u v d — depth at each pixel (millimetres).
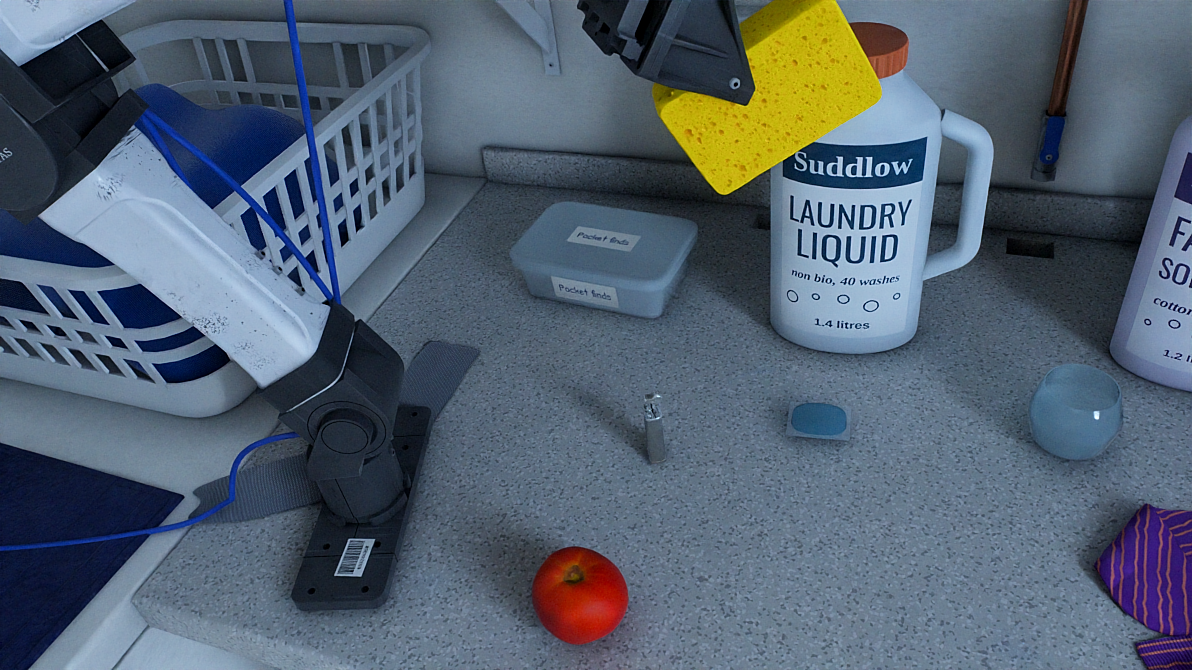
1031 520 660
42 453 832
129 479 794
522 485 740
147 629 715
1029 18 816
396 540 690
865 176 701
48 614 684
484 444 781
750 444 748
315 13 1079
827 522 679
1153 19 782
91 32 536
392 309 948
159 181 548
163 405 837
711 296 907
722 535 680
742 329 862
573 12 965
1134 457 694
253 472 780
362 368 644
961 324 834
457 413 814
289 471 775
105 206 522
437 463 769
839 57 533
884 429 745
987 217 937
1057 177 899
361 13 1057
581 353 860
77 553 728
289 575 694
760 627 617
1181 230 669
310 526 730
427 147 1149
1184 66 797
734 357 833
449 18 1021
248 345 598
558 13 972
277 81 1165
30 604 693
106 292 798
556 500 724
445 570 682
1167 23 781
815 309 795
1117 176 878
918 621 608
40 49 468
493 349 879
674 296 913
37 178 493
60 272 692
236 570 703
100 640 672
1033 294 856
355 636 646
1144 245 707
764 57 529
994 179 922
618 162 1050
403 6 1032
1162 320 715
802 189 729
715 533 682
